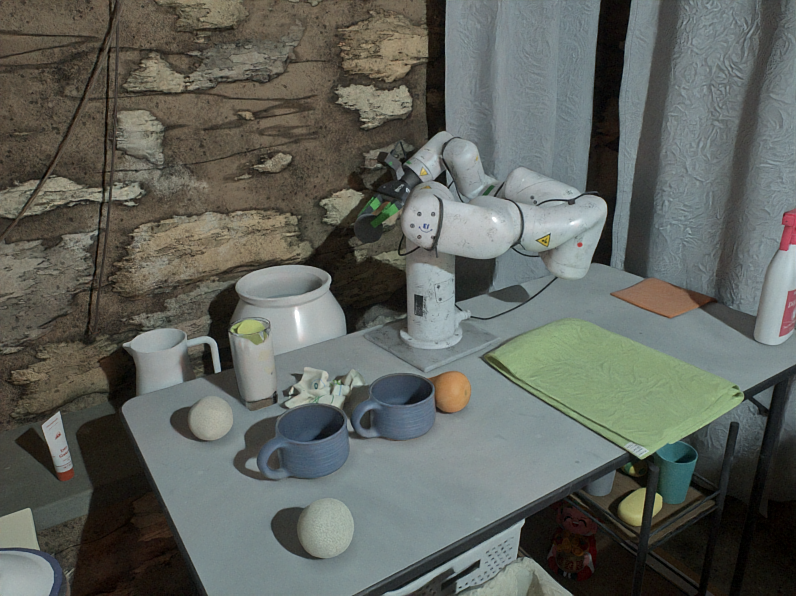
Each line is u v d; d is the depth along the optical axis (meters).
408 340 1.289
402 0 1.588
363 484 0.916
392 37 1.588
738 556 1.481
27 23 1.183
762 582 1.682
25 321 1.327
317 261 1.682
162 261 1.439
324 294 1.395
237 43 1.395
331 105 1.576
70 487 1.208
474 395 1.127
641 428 0.999
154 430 1.055
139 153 1.357
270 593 0.743
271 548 0.807
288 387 1.170
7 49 1.185
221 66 1.390
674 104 1.663
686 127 1.664
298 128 1.533
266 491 0.907
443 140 1.500
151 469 0.960
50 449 1.191
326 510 0.769
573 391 1.109
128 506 1.265
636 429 0.998
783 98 1.438
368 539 0.817
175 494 0.907
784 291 1.220
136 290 1.429
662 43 1.696
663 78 1.700
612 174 2.178
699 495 1.251
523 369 1.179
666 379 1.112
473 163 1.459
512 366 1.182
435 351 1.264
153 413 1.102
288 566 0.780
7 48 1.184
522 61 1.695
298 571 0.772
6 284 1.289
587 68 1.788
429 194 1.132
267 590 0.747
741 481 1.805
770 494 1.813
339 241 1.701
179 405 1.123
